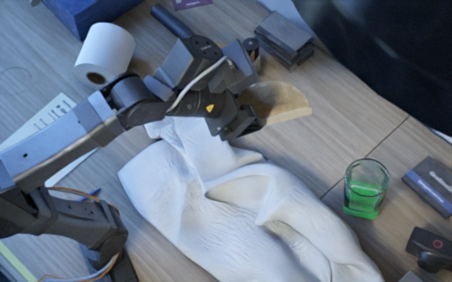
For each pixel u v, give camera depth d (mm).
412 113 412
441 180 1668
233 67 1296
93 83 1803
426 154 1714
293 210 1574
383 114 1766
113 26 1787
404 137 1736
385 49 405
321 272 1568
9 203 1246
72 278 1615
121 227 1510
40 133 1260
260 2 1942
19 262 1636
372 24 407
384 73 411
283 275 1514
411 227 1636
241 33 1888
